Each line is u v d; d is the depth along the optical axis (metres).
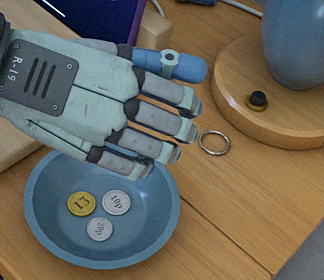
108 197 0.442
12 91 0.292
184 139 0.329
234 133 0.520
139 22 0.506
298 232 0.457
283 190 0.484
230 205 0.464
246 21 0.644
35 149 0.463
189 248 0.430
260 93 0.507
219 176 0.483
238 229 0.449
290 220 0.463
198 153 0.497
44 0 0.574
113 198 0.442
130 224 0.430
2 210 0.426
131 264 0.384
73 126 0.300
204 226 0.446
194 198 0.463
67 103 0.297
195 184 0.473
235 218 0.456
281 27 0.471
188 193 0.465
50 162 0.432
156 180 0.445
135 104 0.305
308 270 0.914
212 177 0.481
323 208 0.477
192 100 0.331
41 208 0.414
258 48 0.571
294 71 0.494
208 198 0.465
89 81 0.298
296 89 0.532
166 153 0.327
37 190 0.417
